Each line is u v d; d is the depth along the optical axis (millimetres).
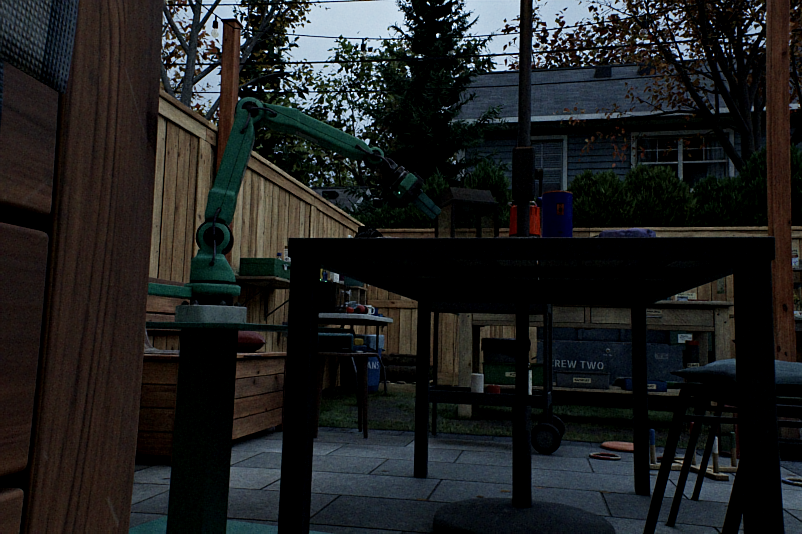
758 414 1265
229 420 1813
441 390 4208
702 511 2496
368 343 7092
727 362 2320
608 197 9036
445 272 1786
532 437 3618
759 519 1249
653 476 3115
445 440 3970
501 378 5063
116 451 329
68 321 295
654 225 8886
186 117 4274
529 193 2148
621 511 2432
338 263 1706
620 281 2049
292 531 1404
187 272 4320
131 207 338
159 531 1991
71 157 297
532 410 5878
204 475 1725
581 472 3129
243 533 1976
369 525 2134
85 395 307
